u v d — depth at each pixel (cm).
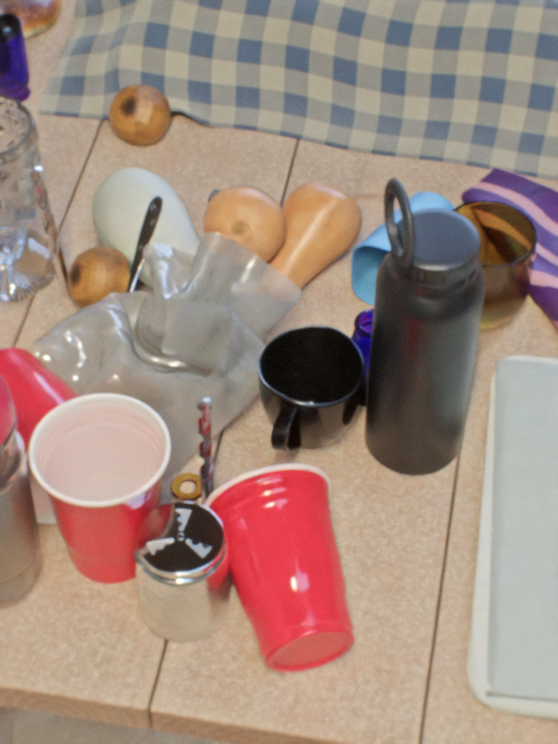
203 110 146.1
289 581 104.4
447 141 143.8
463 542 115.1
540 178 140.9
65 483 111.7
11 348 119.2
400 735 104.9
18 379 115.3
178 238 127.0
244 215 125.0
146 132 140.9
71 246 134.9
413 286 104.8
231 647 109.2
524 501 115.2
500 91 144.0
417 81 144.8
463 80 144.2
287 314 129.9
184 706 106.2
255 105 146.4
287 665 106.9
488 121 144.5
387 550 114.6
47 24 153.3
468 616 111.0
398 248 104.5
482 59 143.3
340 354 119.2
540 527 113.7
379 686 107.3
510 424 119.9
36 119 145.7
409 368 109.7
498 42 142.4
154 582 104.0
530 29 141.7
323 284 132.2
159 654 108.9
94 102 146.8
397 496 117.8
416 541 115.2
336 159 142.4
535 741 104.7
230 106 146.5
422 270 103.3
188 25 145.5
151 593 105.6
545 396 121.8
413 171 141.5
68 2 157.5
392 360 110.1
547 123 143.5
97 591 112.1
